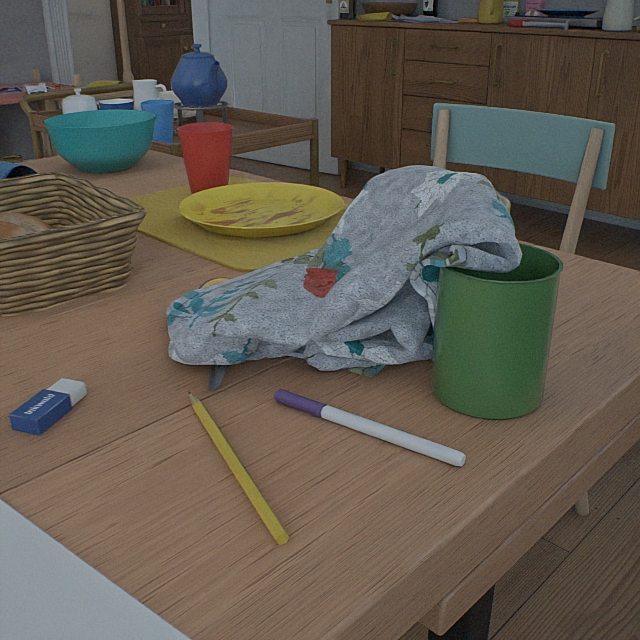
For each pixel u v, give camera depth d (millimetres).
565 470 489
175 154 1481
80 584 354
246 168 4425
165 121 1553
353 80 3645
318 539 385
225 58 4481
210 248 798
